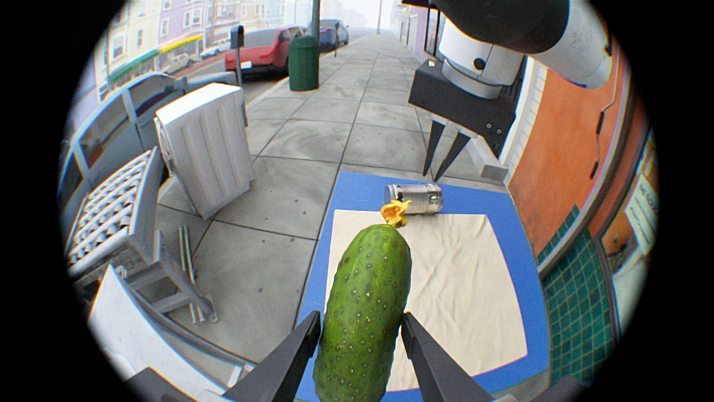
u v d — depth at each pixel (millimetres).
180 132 1127
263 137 2589
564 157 1186
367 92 4016
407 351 106
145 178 771
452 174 2226
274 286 1264
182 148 1190
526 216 1708
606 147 653
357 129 2809
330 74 5069
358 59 7078
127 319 148
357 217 389
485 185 2131
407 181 471
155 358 129
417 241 357
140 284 630
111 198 635
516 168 1958
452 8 70
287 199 1832
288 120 2956
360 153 2394
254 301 1168
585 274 769
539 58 78
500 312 256
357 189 444
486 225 387
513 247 348
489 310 262
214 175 1523
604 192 677
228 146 1536
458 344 228
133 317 160
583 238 888
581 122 917
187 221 1549
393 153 2435
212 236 1480
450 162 298
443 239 361
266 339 1002
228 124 1448
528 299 265
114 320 123
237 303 1137
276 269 1355
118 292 175
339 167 2201
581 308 680
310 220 1684
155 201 854
